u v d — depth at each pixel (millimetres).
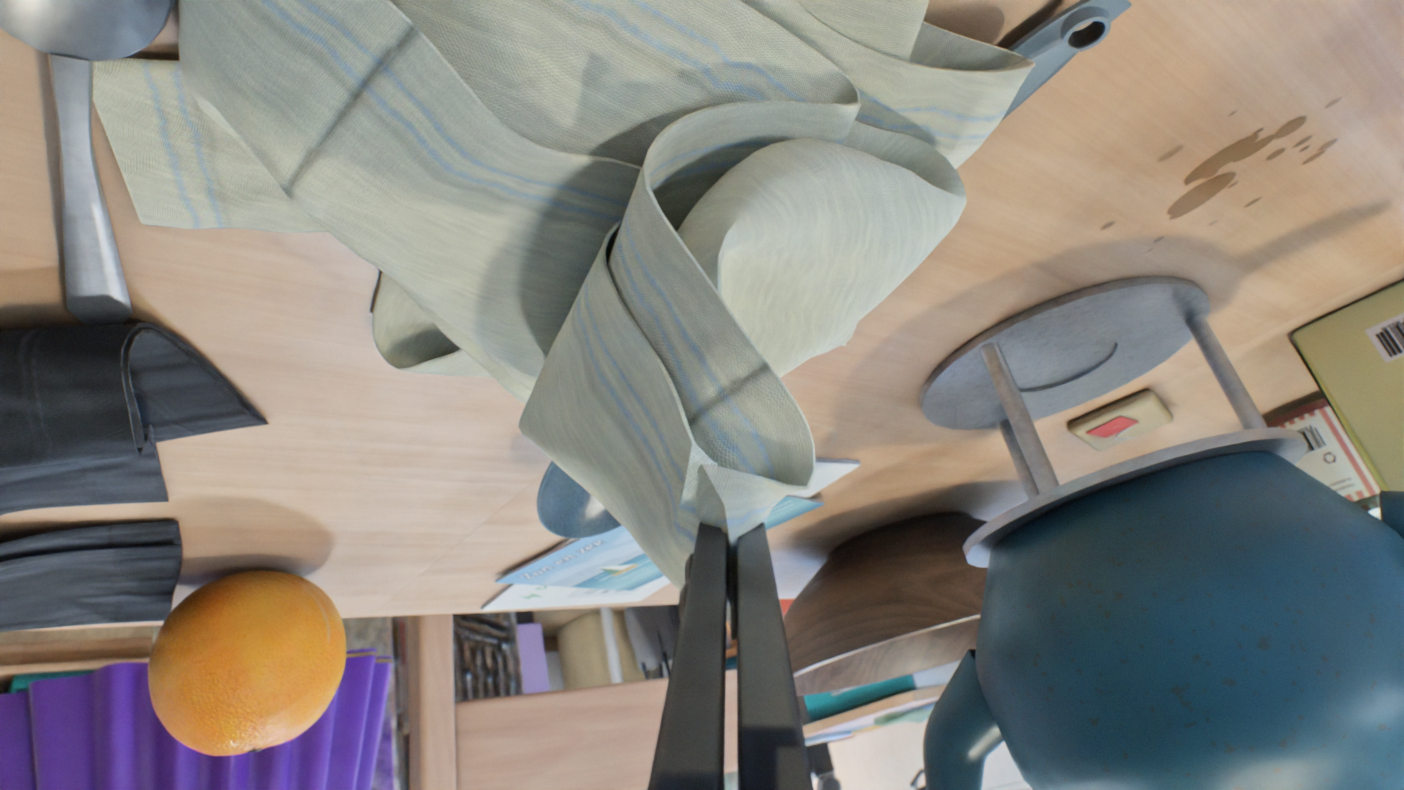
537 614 3587
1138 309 335
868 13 169
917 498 515
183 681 332
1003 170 241
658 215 142
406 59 130
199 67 140
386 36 128
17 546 292
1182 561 261
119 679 1190
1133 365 389
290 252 205
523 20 140
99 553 314
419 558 413
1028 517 308
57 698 1187
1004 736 310
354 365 254
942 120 187
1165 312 344
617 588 527
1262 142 257
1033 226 271
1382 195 306
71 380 200
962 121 187
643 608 3728
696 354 141
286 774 1255
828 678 632
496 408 297
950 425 403
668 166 164
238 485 304
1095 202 267
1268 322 391
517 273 182
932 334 323
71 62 139
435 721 727
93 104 158
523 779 763
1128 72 216
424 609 490
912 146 190
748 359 136
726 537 135
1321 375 394
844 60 176
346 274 217
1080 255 295
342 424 283
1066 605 277
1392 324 379
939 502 535
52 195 174
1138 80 219
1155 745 250
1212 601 251
